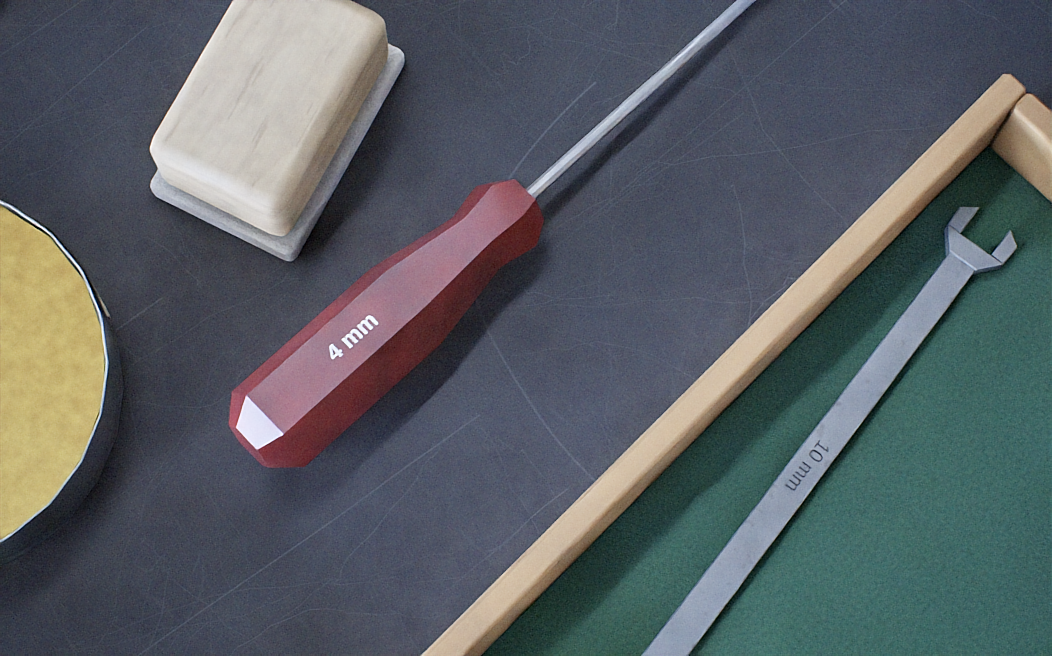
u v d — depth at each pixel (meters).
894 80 0.544
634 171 0.537
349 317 0.500
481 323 0.527
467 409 0.521
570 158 0.527
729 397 0.504
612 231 0.533
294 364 0.496
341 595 0.509
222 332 0.526
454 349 0.525
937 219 0.528
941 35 0.547
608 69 0.544
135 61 0.544
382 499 0.515
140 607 0.509
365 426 0.520
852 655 0.501
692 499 0.510
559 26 0.547
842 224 0.534
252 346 0.525
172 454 0.518
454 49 0.545
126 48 0.545
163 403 0.521
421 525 0.514
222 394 0.522
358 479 0.517
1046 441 0.514
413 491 0.516
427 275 0.505
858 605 0.504
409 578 0.510
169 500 0.515
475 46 0.546
